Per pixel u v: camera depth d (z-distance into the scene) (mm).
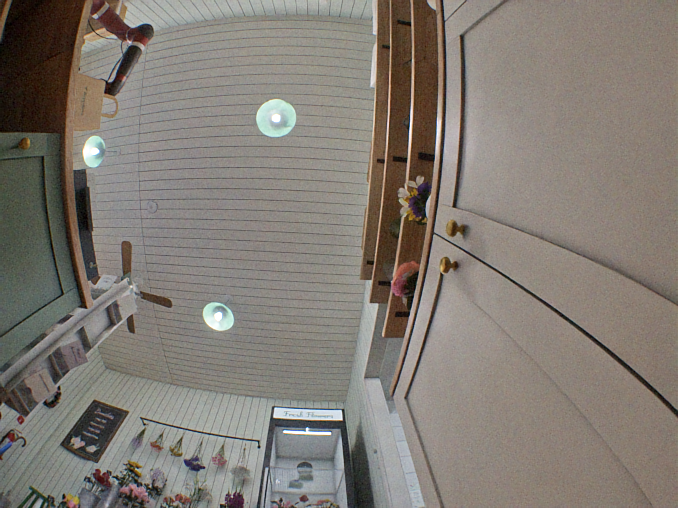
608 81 124
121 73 971
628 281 133
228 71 2026
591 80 146
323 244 2552
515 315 305
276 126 1955
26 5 321
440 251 560
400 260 986
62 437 1869
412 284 820
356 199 2412
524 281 293
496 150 357
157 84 2032
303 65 2018
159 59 1942
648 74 72
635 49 73
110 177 2319
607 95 131
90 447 1908
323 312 2782
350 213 2454
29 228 500
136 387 2996
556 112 214
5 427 1214
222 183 2369
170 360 3051
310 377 3076
